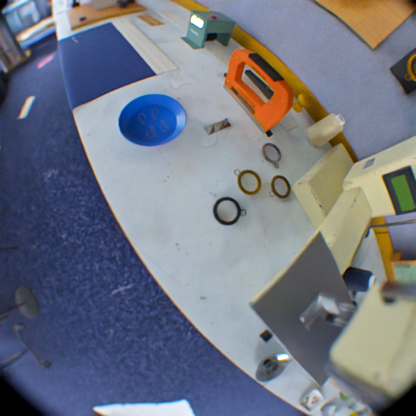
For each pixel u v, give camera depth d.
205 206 0.295
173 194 0.286
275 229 0.319
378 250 0.416
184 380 0.812
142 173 0.281
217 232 0.289
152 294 0.974
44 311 0.684
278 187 0.346
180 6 0.508
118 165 0.272
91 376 0.619
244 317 0.260
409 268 0.268
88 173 1.052
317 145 0.404
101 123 0.281
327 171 0.330
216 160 0.323
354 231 0.235
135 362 0.779
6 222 0.736
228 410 0.756
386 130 0.279
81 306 0.804
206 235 0.283
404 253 0.332
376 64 0.208
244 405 0.800
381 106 0.260
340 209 0.268
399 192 0.190
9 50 0.693
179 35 0.417
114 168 0.269
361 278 0.250
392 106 0.233
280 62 0.415
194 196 0.294
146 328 0.891
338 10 0.174
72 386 0.509
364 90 0.277
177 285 0.249
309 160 0.396
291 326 0.161
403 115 0.217
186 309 0.242
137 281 0.972
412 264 0.265
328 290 0.188
